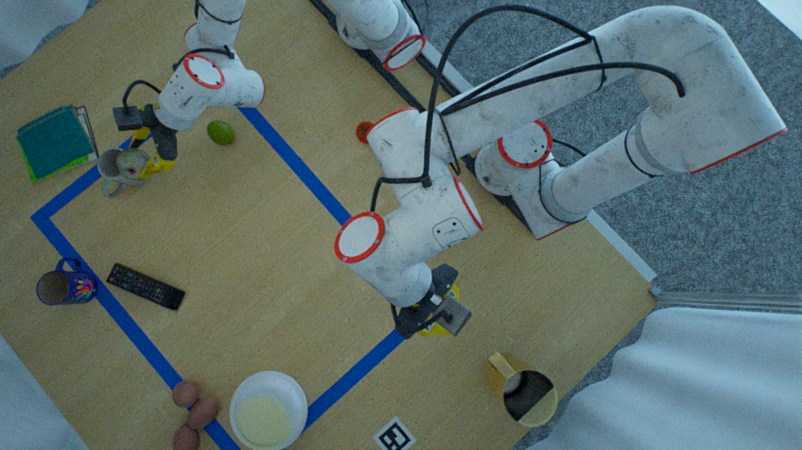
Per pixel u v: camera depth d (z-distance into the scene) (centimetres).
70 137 122.3
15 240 121.2
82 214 122.0
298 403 107.1
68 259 113.7
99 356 117.0
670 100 61.7
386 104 125.5
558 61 60.9
